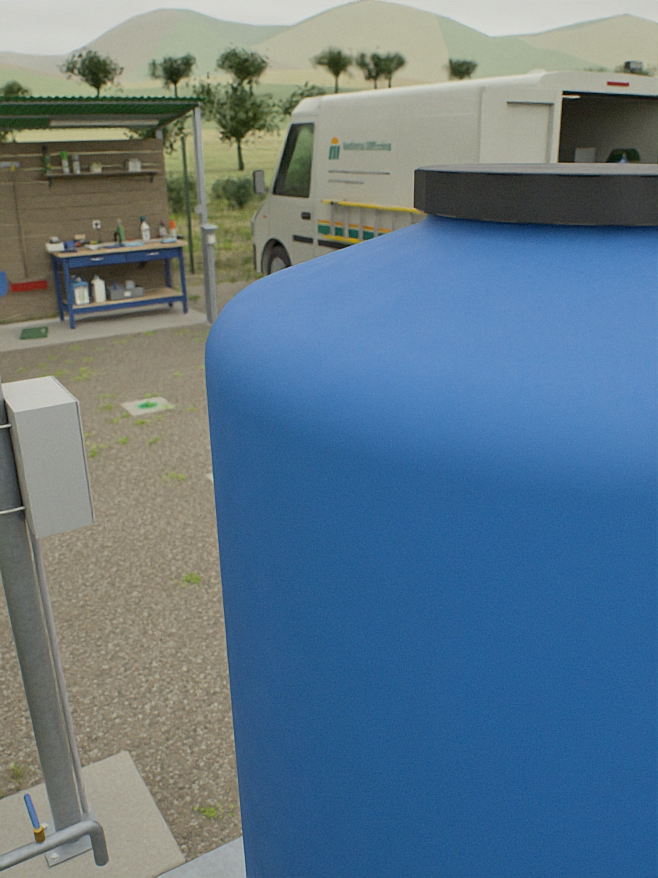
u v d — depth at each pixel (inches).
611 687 17.52
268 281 27.12
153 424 222.93
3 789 95.93
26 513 69.56
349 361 18.89
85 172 344.52
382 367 18.30
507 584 17.26
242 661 25.85
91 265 337.36
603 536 16.21
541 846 19.62
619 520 16.02
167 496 177.18
